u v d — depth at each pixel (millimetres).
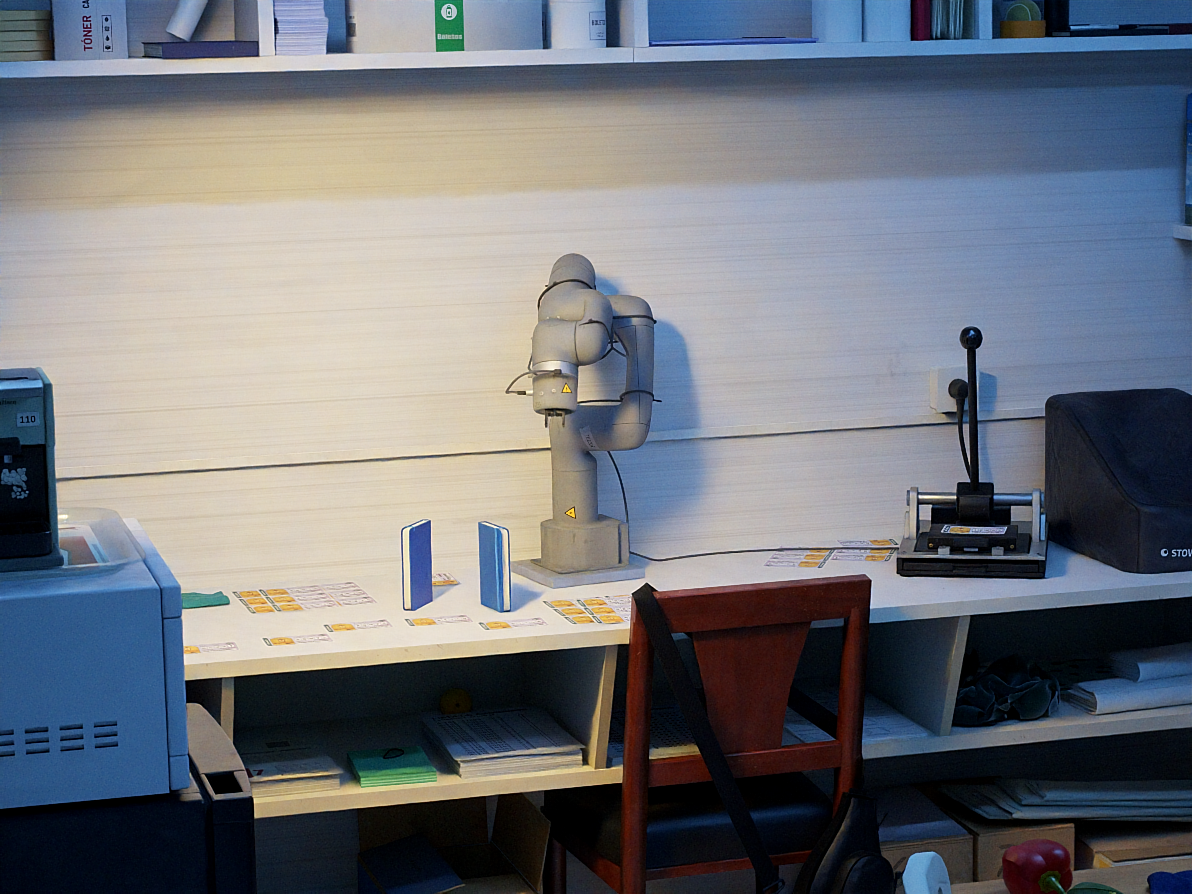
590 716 4554
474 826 4965
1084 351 5205
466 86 4804
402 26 4503
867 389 5096
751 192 4977
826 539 5118
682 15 4892
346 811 4942
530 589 4739
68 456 4711
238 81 4695
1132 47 4848
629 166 4907
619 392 4965
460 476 4907
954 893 3309
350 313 4808
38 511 3480
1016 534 4807
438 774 4541
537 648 4392
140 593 3324
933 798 5087
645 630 4380
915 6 4752
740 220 4979
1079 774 5337
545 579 4760
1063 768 5325
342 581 4836
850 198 5030
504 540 4539
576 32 4585
